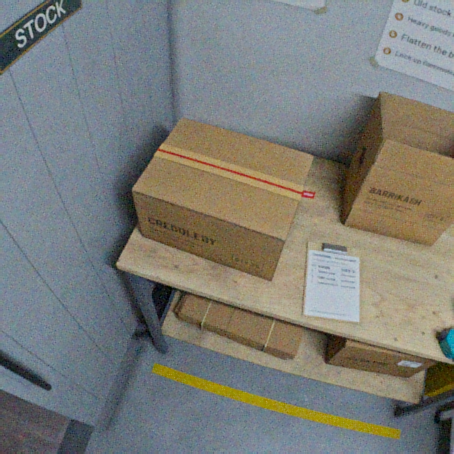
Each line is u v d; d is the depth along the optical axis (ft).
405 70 3.098
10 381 2.439
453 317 3.275
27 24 1.665
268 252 3.015
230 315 5.170
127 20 2.641
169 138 3.311
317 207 3.872
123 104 3.090
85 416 4.128
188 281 3.338
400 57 3.015
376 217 3.543
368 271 3.501
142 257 3.436
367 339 3.140
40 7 1.701
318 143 4.154
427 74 3.046
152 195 2.959
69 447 4.916
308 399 5.592
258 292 3.323
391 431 5.317
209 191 3.011
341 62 3.268
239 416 5.402
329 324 3.195
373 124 3.185
